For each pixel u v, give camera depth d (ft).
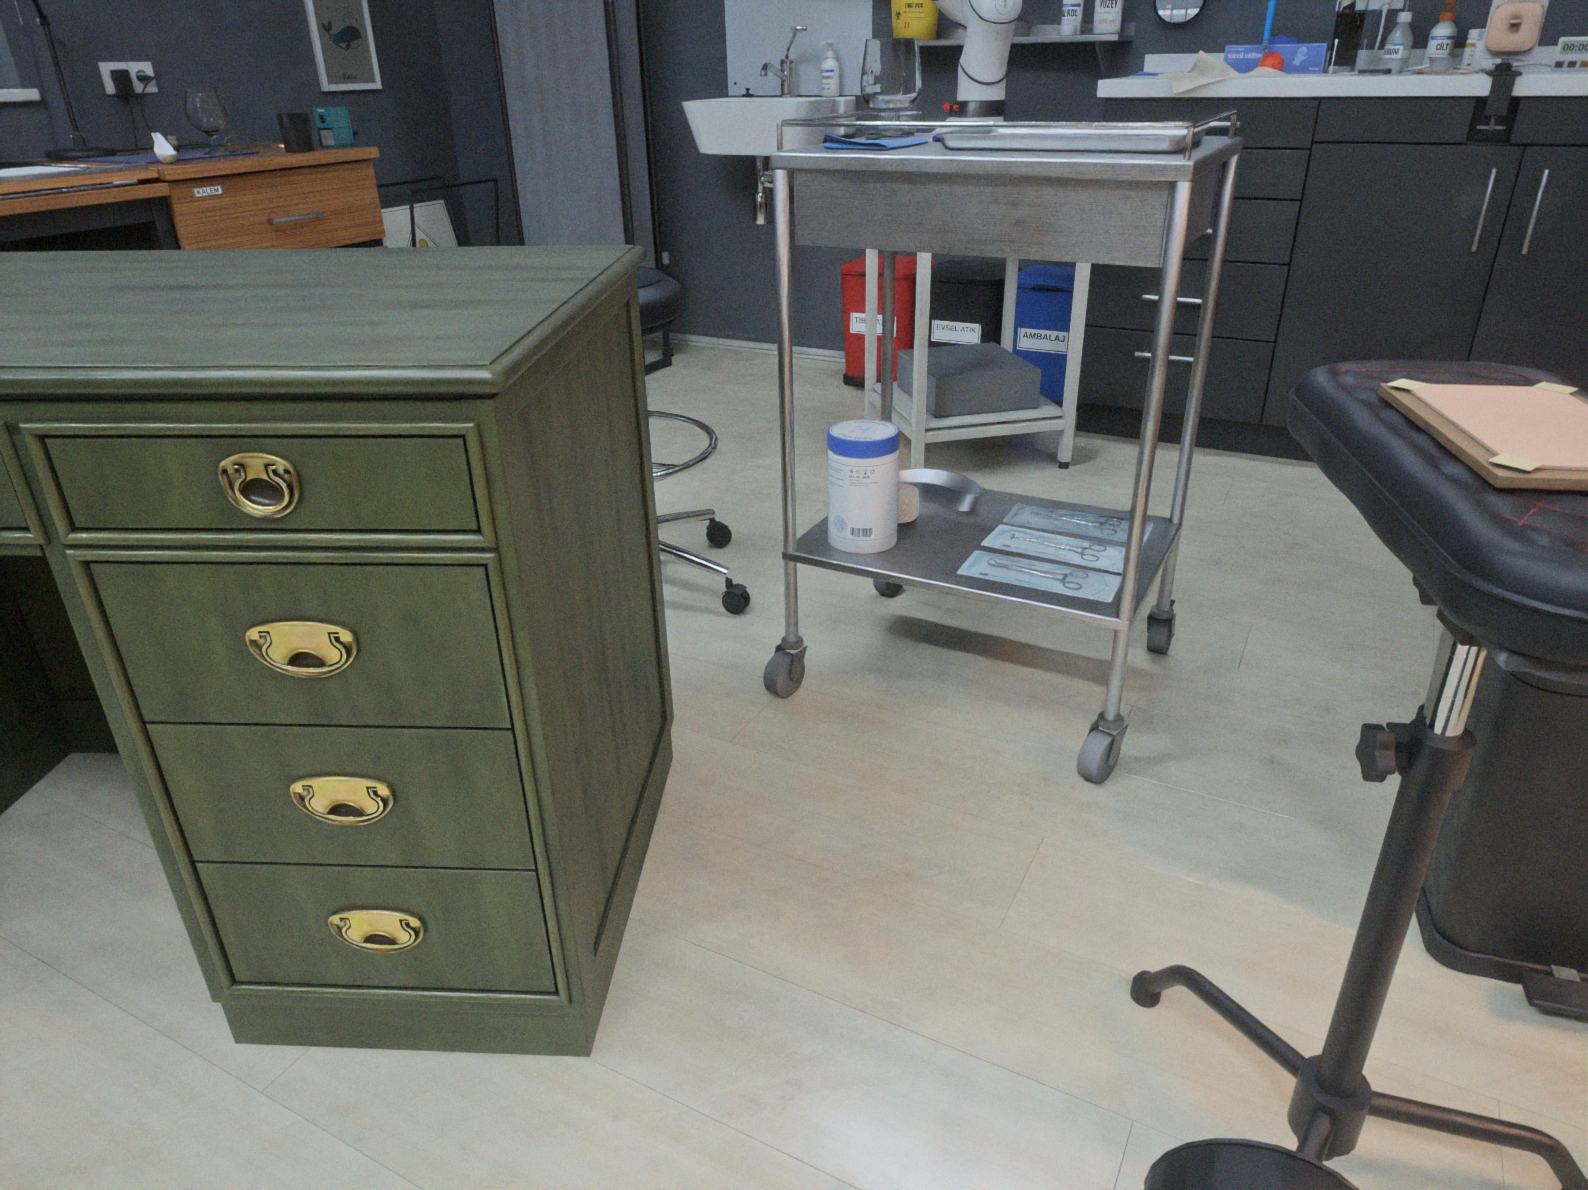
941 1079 3.656
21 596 5.115
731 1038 3.827
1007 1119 3.514
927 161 4.373
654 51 11.824
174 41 10.355
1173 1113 3.521
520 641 2.980
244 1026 3.803
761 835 4.822
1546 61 8.266
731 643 6.411
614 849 4.095
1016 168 4.219
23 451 2.809
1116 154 4.229
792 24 10.976
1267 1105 3.540
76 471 2.826
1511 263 7.600
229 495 2.814
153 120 10.326
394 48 12.570
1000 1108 3.551
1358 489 2.278
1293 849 4.665
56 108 9.569
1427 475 2.054
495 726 3.118
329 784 3.236
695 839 4.807
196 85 10.623
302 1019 3.768
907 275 10.532
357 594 2.944
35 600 5.121
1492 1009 3.872
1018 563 5.352
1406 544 2.042
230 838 3.378
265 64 11.212
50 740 5.373
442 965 3.576
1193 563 7.274
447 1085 3.675
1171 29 9.407
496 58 11.065
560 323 3.103
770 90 11.374
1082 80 9.909
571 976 3.562
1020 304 10.105
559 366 3.240
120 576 2.965
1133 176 4.029
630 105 11.332
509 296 3.369
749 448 9.607
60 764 5.431
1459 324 7.899
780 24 11.034
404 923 3.481
